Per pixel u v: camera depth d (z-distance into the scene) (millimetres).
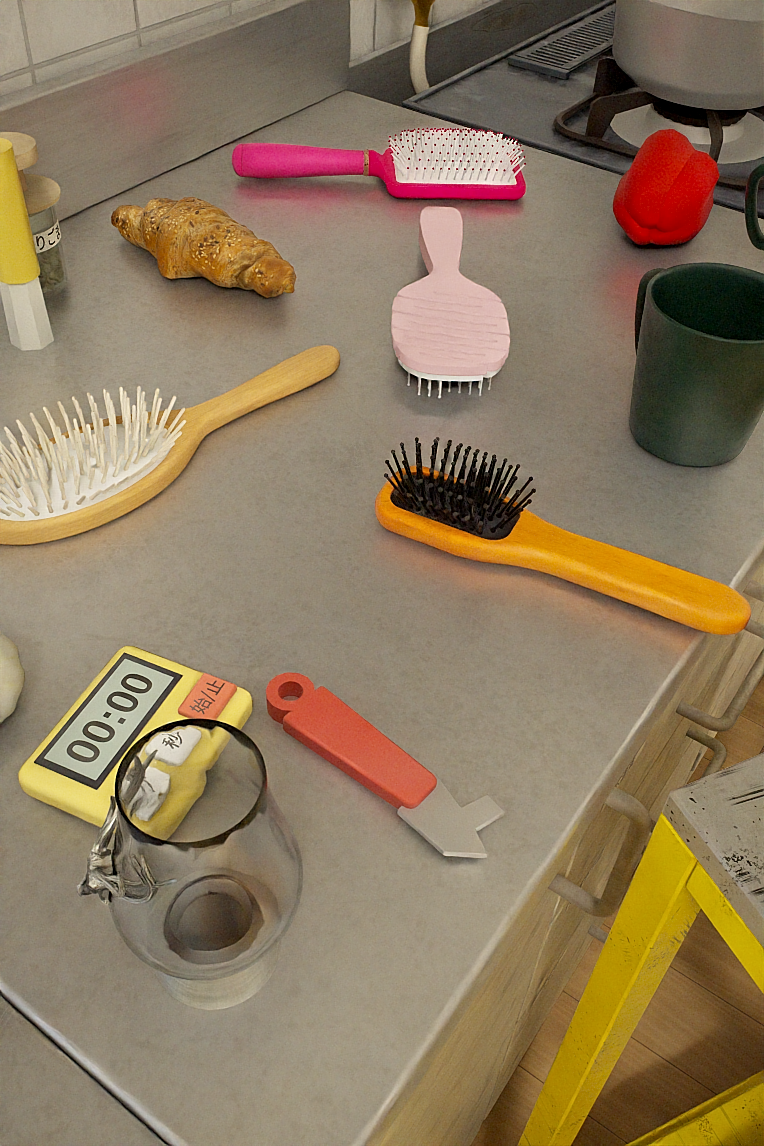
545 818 436
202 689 451
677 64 879
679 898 448
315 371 650
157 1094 353
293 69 944
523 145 941
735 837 411
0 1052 361
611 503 585
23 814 428
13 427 615
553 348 699
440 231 754
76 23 754
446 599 526
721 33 847
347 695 479
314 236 801
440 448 615
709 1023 1231
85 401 636
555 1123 663
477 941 396
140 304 719
